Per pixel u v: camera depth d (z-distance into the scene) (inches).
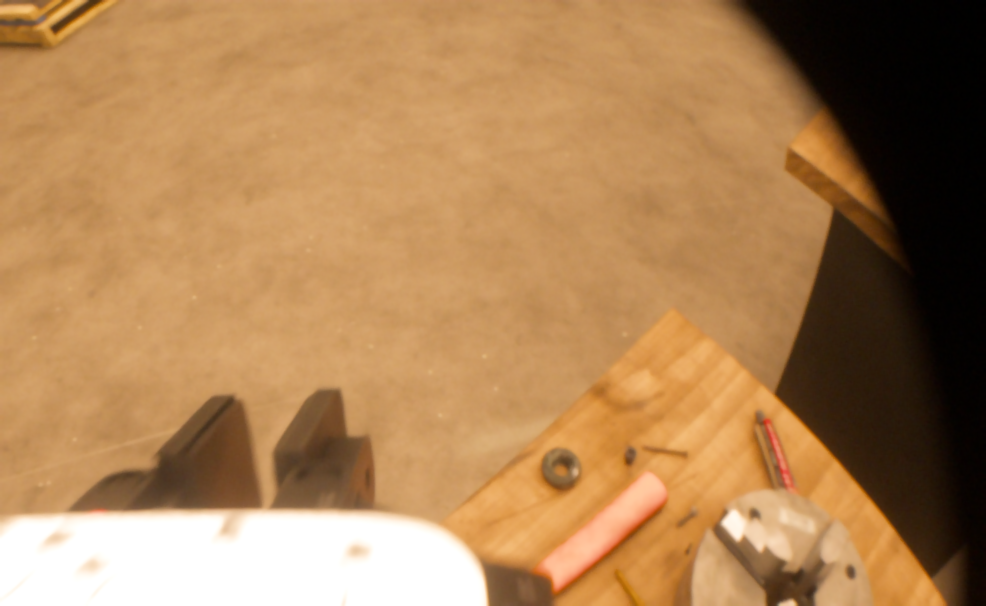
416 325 65.70
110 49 110.33
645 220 59.12
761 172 54.02
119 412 75.34
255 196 80.59
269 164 82.07
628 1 71.65
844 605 15.44
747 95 57.57
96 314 82.33
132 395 75.55
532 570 4.17
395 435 62.48
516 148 68.99
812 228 49.19
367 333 67.49
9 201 99.36
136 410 74.59
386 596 3.25
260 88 89.58
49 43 118.80
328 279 71.75
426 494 59.38
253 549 3.86
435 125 74.87
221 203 82.20
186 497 6.14
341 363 67.37
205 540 4.08
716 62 61.27
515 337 61.04
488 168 69.41
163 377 74.90
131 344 78.39
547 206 64.60
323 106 83.26
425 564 3.45
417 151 74.22
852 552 15.72
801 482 19.71
